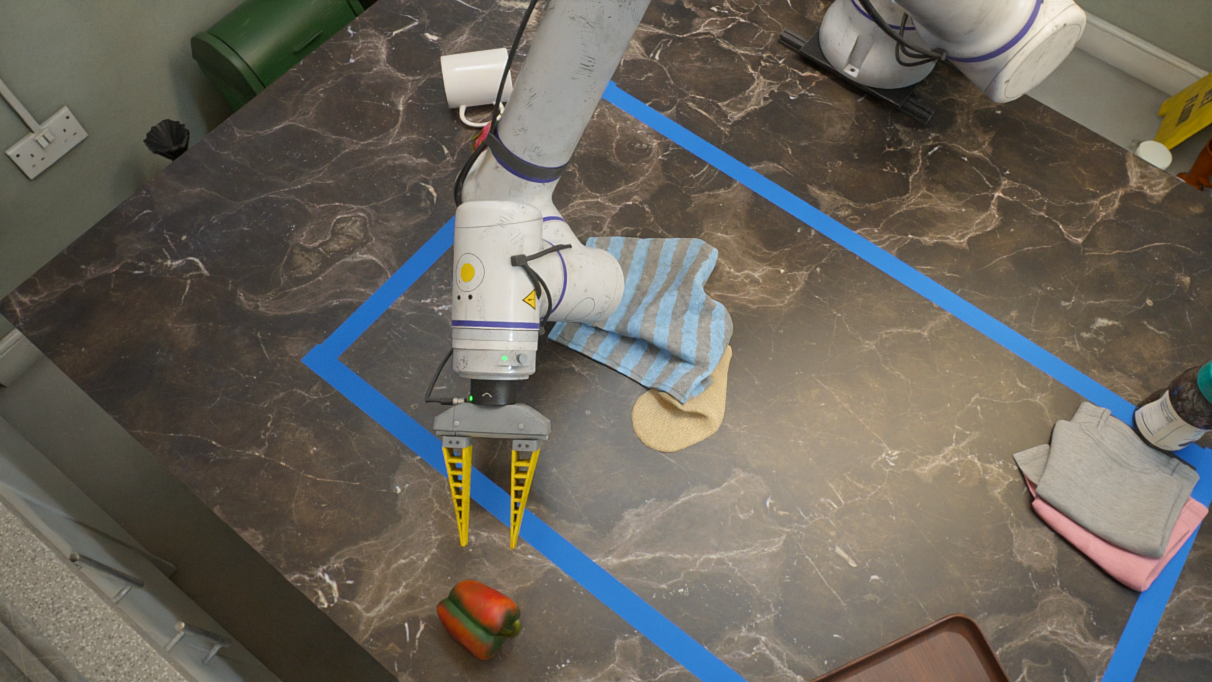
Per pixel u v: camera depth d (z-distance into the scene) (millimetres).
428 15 1482
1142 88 2499
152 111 1913
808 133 1392
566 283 1030
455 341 975
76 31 1659
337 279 1246
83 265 1243
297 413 1153
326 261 1259
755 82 1437
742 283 1264
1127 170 1381
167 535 1838
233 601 1782
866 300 1258
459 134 1369
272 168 1329
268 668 1727
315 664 1733
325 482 1112
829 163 1367
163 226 1277
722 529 1102
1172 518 1106
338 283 1243
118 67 1780
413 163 1341
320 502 1100
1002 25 1068
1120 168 1382
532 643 1033
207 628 1491
